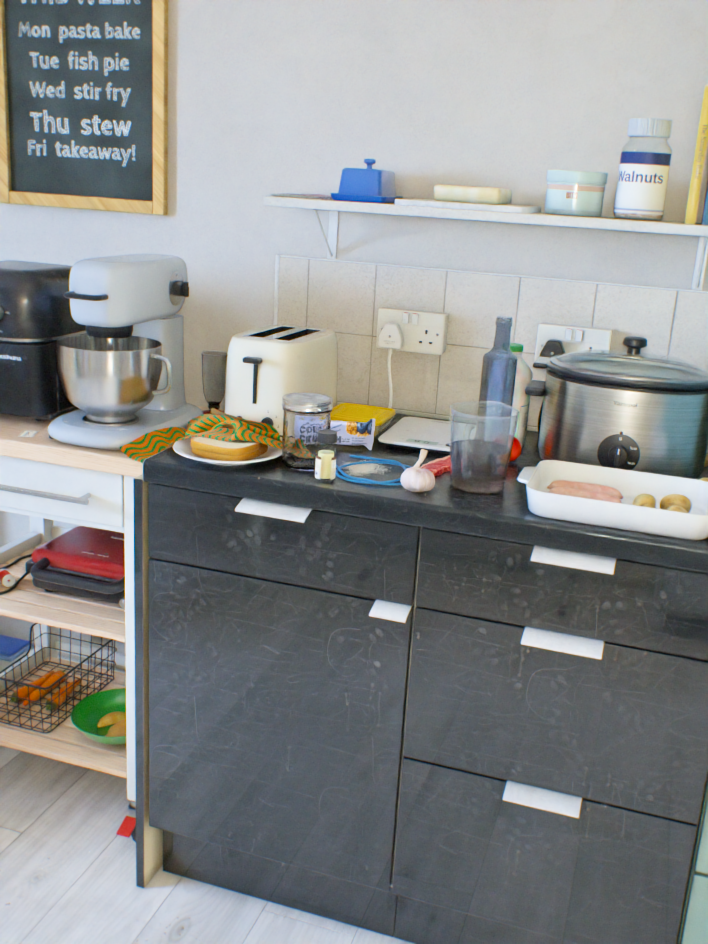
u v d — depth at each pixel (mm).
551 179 1825
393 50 1986
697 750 1542
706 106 1673
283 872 1938
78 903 1937
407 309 2093
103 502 1892
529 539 1529
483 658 1618
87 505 1905
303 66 2051
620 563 1505
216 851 1979
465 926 1836
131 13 2130
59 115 2245
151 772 1902
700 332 1931
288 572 1693
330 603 1682
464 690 1644
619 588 1516
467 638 1618
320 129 2073
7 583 2151
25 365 1945
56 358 2004
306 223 2135
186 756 1865
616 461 1686
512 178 1976
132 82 2169
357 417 1947
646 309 1952
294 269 2162
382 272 2101
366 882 1808
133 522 1884
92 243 2311
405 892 1786
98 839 2124
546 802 1622
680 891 1613
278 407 1853
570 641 1548
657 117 1865
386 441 1872
